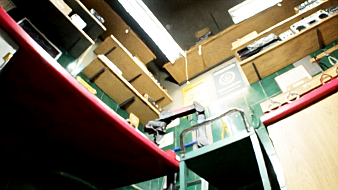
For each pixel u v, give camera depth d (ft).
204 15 8.703
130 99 6.179
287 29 5.525
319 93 2.353
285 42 4.902
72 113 2.555
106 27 6.834
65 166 3.739
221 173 3.552
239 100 5.931
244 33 6.798
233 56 7.414
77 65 5.461
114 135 2.844
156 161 3.311
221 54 7.485
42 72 2.081
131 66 6.846
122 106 6.475
